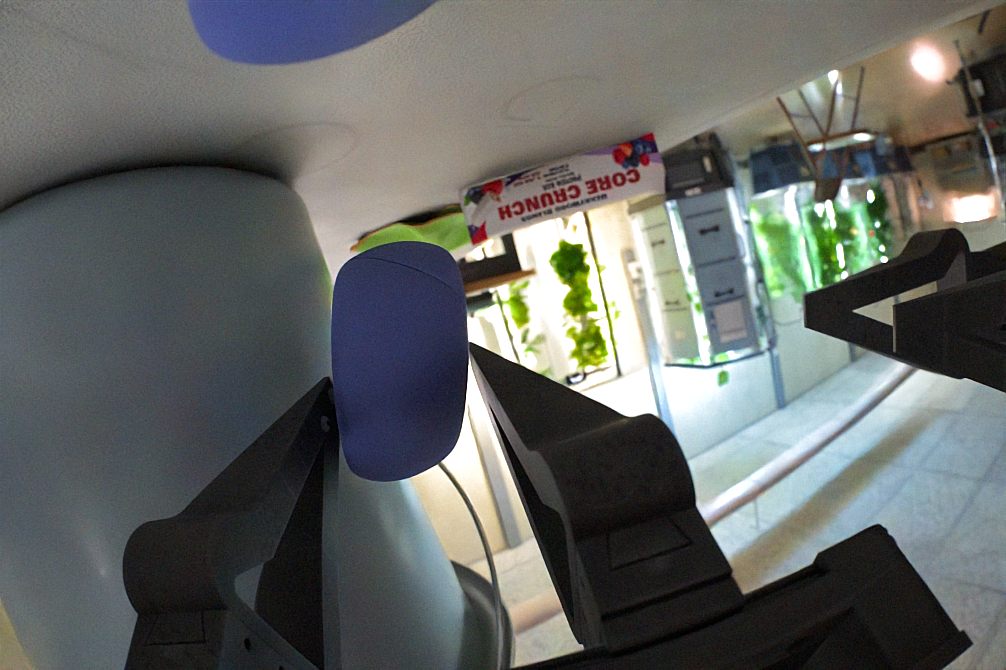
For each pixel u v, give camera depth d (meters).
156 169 0.153
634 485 0.068
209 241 0.161
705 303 3.642
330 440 0.126
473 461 4.063
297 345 0.186
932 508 2.573
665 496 0.069
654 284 4.027
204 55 0.107
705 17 0.155
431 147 0.252
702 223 3.562
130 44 0.088
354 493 0.189
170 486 0.137
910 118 3.942
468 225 0.373
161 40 0.092
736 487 3.241
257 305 0.173
